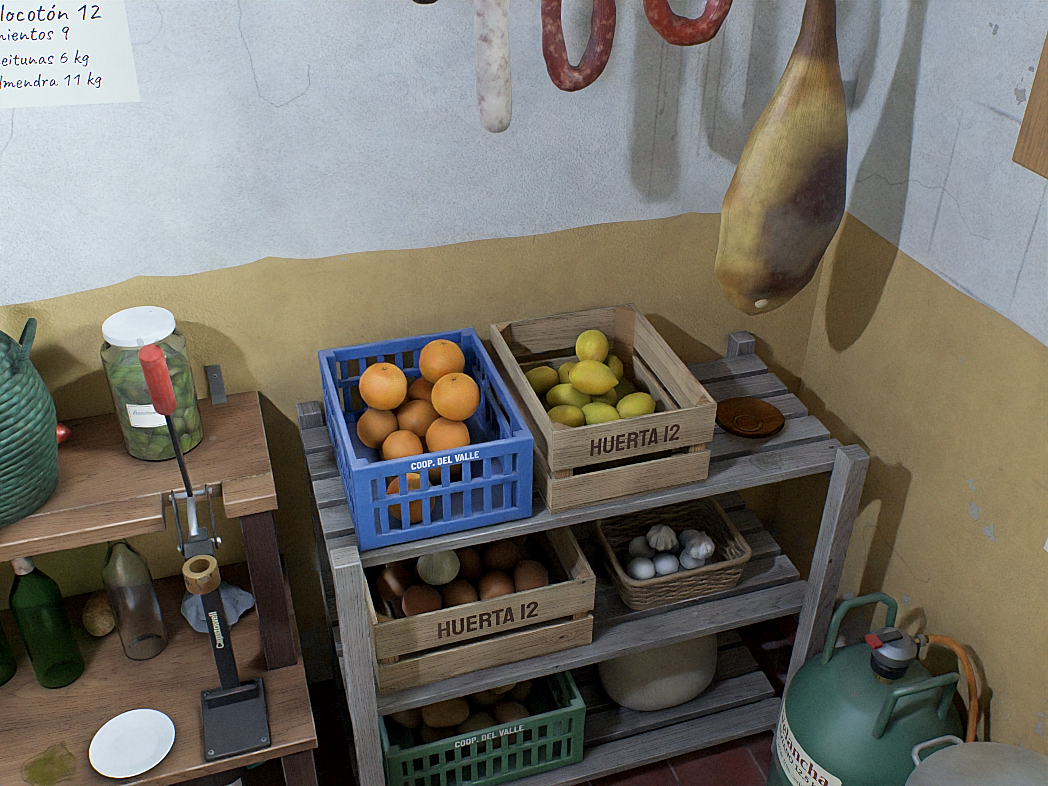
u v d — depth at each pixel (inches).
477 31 50.58
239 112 59.50
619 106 66.86
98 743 62.58
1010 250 60.20
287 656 67.97
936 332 67.79
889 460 75.19
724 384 75.72
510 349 71.53
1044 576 61.85
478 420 70.92
